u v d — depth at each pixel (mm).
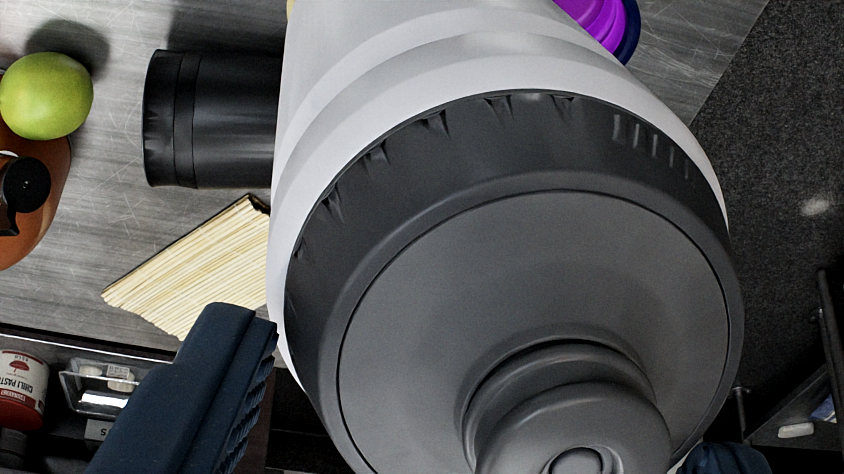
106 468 91
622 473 108
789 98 1875
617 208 116
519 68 131
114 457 93
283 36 657
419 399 122
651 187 117
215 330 123
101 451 94
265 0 630
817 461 3360
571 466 108
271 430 3289
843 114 1901
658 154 124
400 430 127
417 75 132
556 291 116
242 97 613
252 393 120
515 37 141
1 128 662
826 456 3308
